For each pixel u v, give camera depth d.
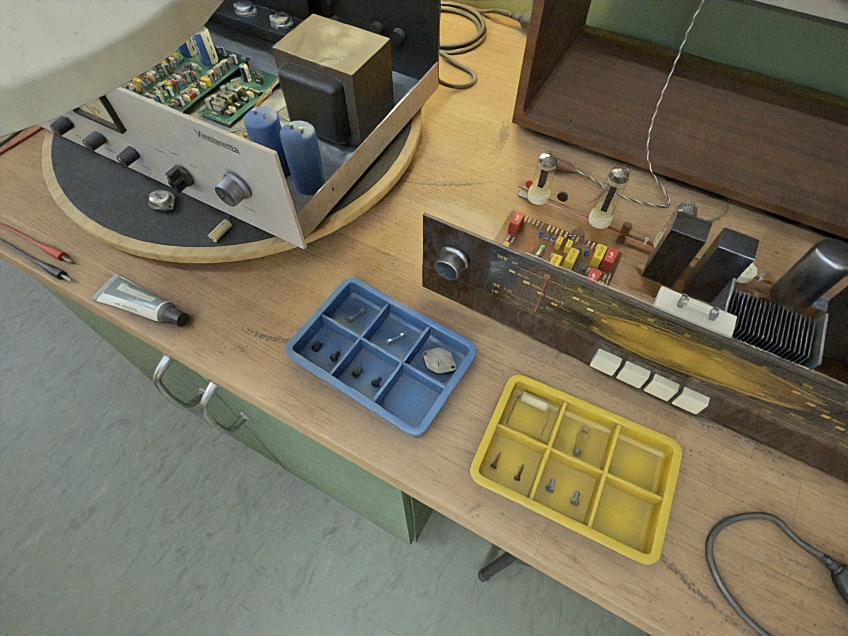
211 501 1.185
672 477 0.410
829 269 0.418
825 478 0.435
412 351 0.473
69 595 1.083
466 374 0.485
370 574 1.107
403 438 0.452
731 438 0.453
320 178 0.526
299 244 0.501
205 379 0.696
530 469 0.434
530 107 0.654
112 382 1.343
